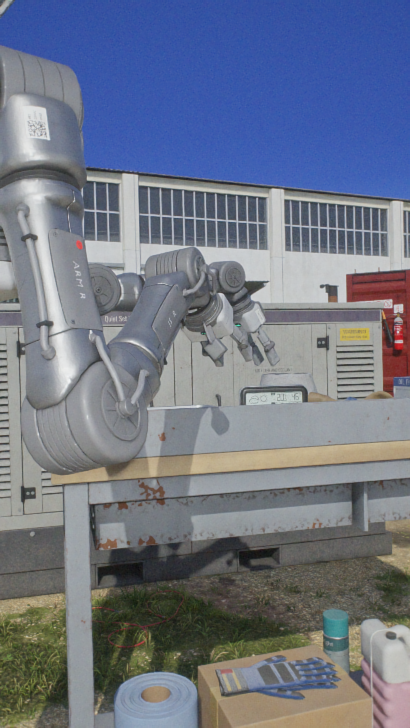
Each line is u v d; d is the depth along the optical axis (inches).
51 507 102.14
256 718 45.07
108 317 104.12
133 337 25.54
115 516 42.76
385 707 48.96
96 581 104.35
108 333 104.22
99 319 23.01
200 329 34.25
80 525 39.12
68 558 38.95
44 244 21.83
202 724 51.86
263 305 110.56
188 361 107.71
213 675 51.26
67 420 20.72
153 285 29.34
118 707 45.67
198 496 44.23
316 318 113.59
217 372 109.03
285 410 42.09
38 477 101.58
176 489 40.65
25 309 21.93
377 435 43.84
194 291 30.38
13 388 100.48
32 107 22.02
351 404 43.31
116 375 21.65
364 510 46.26
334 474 43.47
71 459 21.29
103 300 43.45
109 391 21.38
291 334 112.45
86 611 39.26
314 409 42.62
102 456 20.88
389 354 419.07
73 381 20.81
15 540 100.76
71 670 39.06
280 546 112.53
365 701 47.17
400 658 48.81
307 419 42.50
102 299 43.40
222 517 44.69
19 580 101.35
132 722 44.29
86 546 39.23
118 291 44.08
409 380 55.79
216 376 108.99
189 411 40.42
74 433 20.59
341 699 47.26
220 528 44.66
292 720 45.35
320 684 48.86
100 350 21.76
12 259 22.46
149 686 48.44
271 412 41.84
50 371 20.93
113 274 43.78
